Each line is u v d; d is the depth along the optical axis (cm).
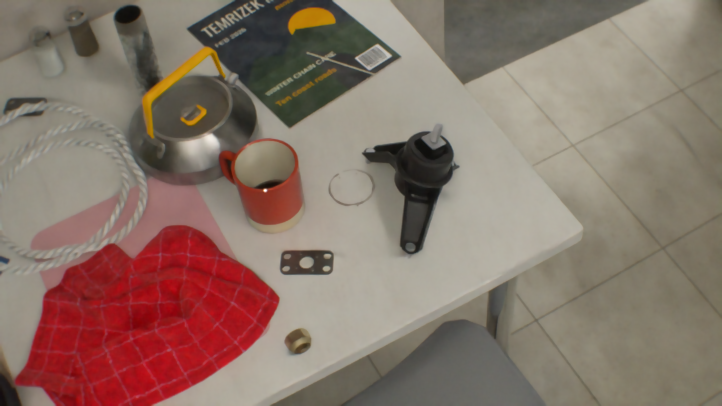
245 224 125.3
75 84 142.3
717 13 245.5
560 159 220.3
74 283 118.7
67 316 117.5
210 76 141.2
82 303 115.7
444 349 142.6
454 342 142.8
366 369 192.7
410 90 137.1
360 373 192.3
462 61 240.0
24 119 138.9
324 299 118.1
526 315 197.5
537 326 195.8
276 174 126.2
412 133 132.5
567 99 230.7
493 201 125.0
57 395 111.8
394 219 124.3
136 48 130.4
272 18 146.8
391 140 132.0
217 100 131.5
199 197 127.7
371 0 148.5
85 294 116.8
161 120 129.8
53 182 131.5
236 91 132.2
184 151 125.8
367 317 116.3
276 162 124.2
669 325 193.8
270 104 136.5
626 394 185.6
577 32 243.7
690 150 219.6
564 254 205.4
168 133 128.3
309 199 127.0
